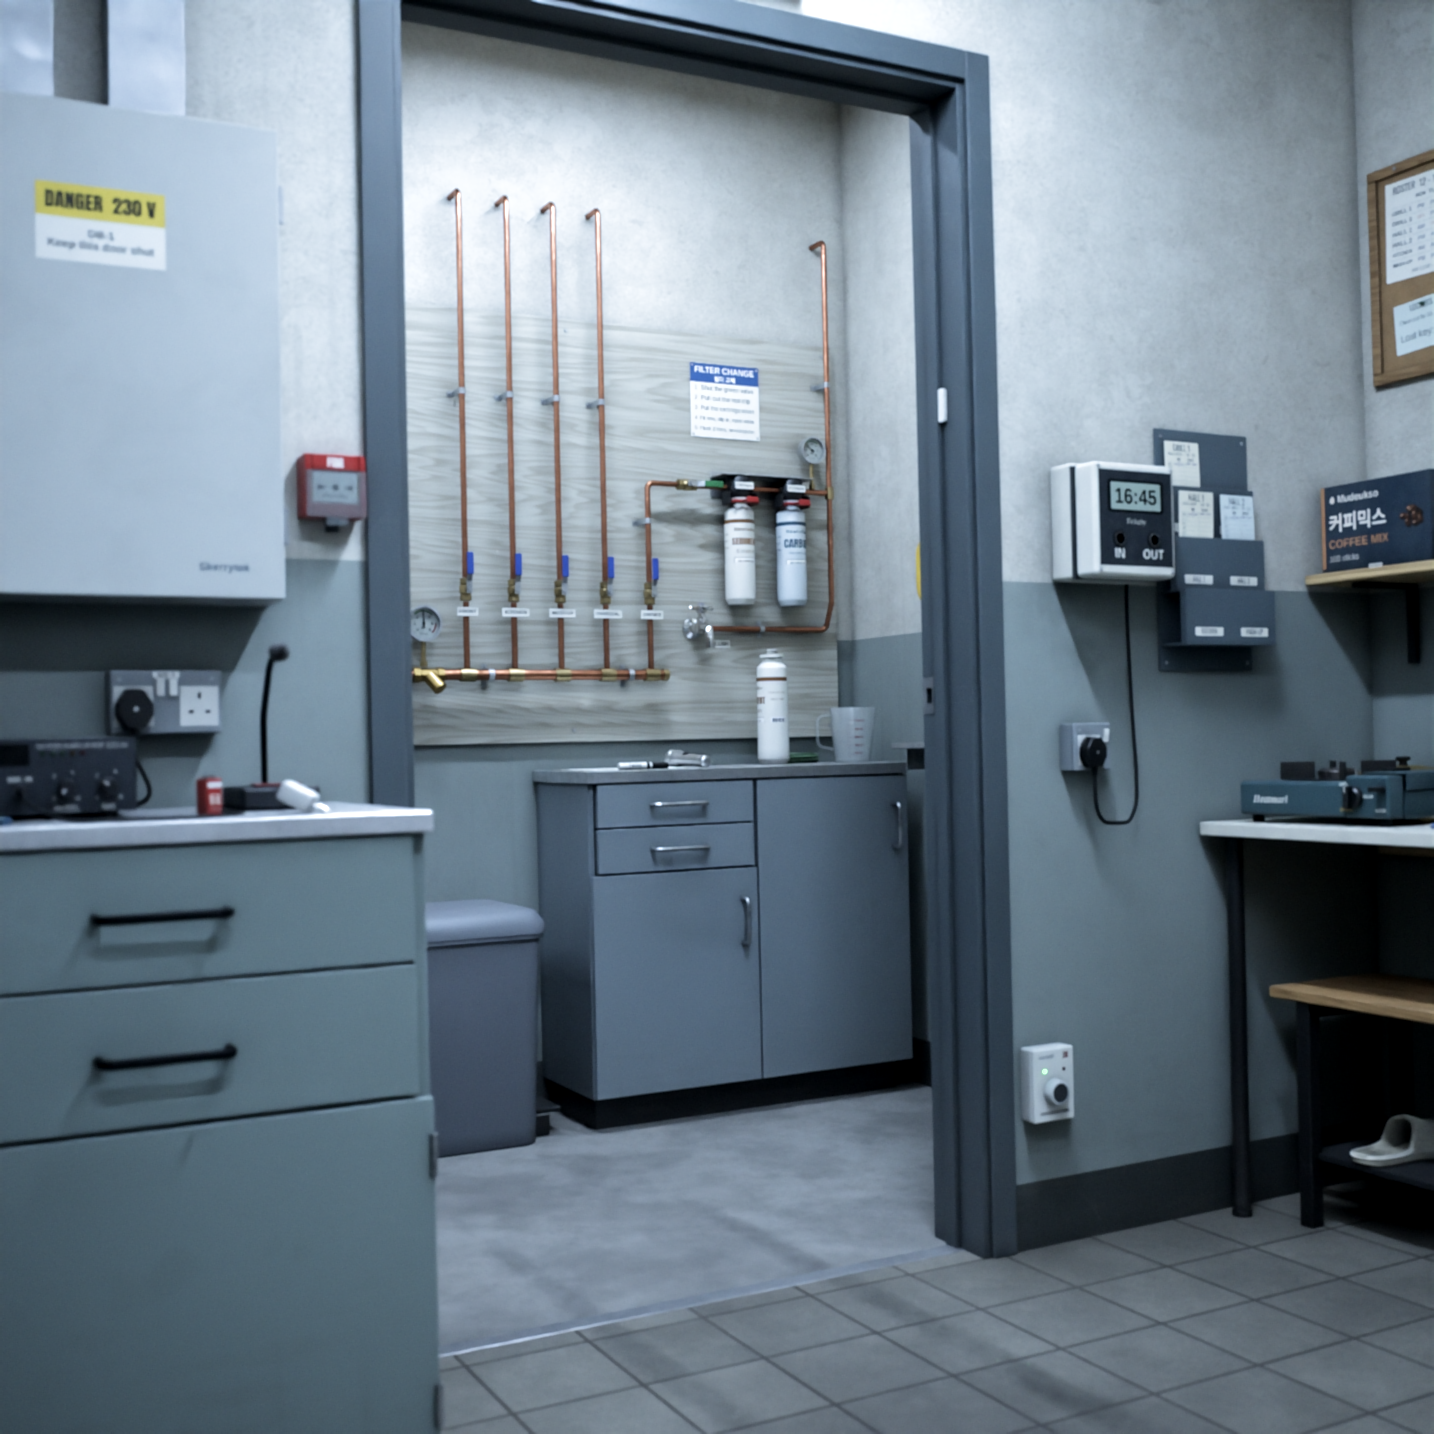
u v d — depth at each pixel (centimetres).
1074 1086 296.3
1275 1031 320.0
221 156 216.5
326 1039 188.1
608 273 426.1
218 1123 182.3
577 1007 392.2
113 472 209.4
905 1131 380.5
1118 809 302.3
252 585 217.5
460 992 366.5
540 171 417.6
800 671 448.9
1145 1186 303.8
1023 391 293.7
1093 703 299.9
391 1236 191.2
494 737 407.2
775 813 406.5
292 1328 185.6
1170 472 293.2
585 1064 388.4
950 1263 284.3
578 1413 223.8
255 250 218.4
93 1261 175.8
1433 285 318.6
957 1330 252.1
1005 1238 287.1
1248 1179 307.2
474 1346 249.2
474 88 409.7
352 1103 191.5
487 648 406.8
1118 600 303.2
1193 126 314.4
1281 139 325.5
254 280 218.3
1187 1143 308.8
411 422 398.7
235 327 217.0
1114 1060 300.8
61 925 174.9
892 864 422.4
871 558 449.4
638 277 430.1
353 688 235.8
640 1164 356.0
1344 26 334.7
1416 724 325.1
